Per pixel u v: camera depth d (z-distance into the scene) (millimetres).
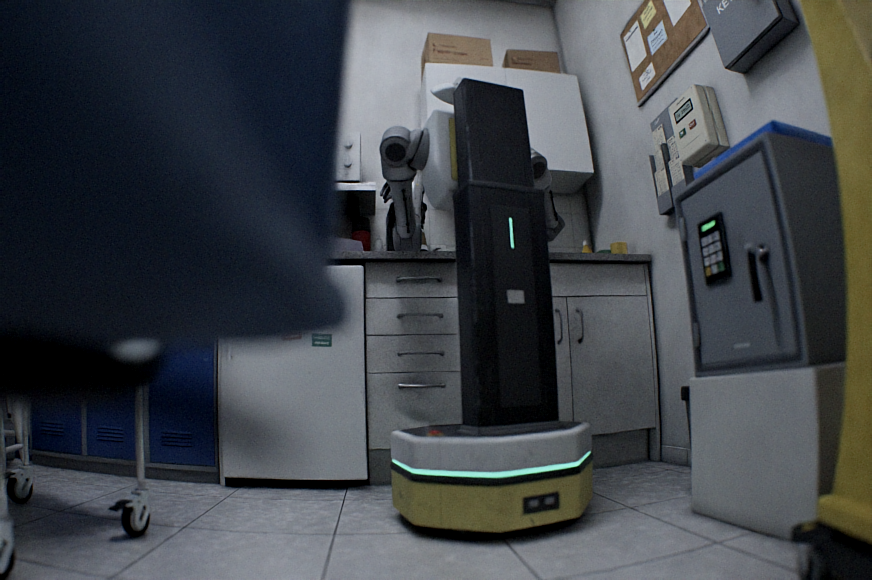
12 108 55
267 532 1125
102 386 138
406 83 2722
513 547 1007
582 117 2467
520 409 1192
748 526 870
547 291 1281
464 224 1285
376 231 2518
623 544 940
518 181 1338
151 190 93
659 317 1970
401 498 1229
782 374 823
